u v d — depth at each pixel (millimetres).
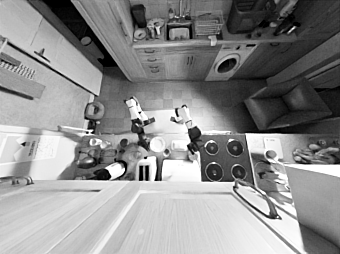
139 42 1283
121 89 2176
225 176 866
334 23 1054
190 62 1586
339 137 897
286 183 678
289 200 700
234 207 222
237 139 937
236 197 267
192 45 1308
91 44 2049
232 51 1424
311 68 1410
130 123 1974
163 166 790
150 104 2056
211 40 1224
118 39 1226
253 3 1154
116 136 990
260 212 205
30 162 641
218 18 1324
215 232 160
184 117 567
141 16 1222
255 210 211
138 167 730
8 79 959
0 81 915
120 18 1016
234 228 167
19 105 1118
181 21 1340
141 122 646
